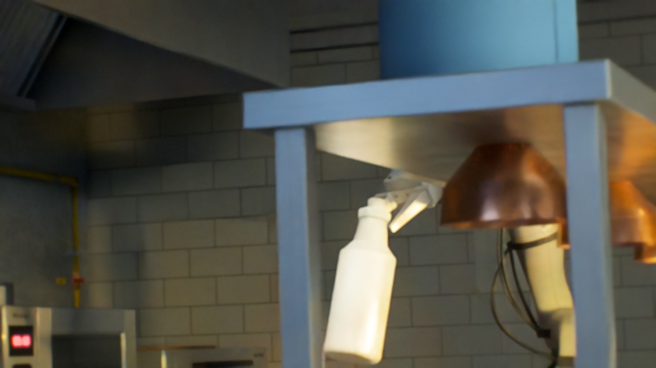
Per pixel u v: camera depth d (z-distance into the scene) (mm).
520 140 1746
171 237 6073
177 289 6051
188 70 5532
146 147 6133
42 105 5721
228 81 5477
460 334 5664
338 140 1697
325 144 1727
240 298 5961
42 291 5878
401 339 5737
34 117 5900
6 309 4311
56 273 5972
